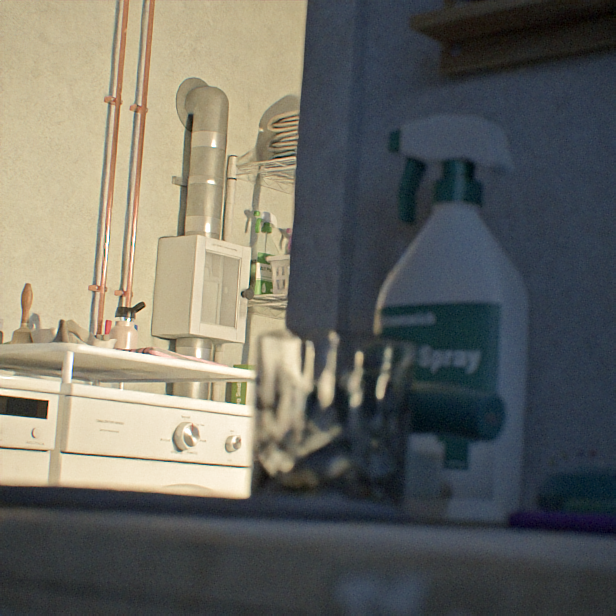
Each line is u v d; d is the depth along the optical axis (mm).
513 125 1014
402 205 976
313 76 1127
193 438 2977
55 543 397
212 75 4341
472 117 943
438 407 777
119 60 4010
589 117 975
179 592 364
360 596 326
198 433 2989
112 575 380
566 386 957
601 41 958
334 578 332
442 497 895
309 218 1108
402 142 977
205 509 543
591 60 980
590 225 962
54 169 3867
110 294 4000
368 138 1099
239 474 3127
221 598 354
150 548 373
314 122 1119
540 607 297
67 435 2757
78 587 390
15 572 406
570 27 976
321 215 1098
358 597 327
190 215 4157
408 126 976
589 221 963
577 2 939
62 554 394
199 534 363
